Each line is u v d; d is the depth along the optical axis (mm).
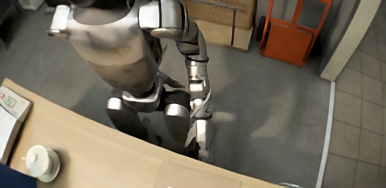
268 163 1402
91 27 482
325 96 1581
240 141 1481
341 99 1559
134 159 662
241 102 1606
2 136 645
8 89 786
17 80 1850
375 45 1777
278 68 1712
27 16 2305
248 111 1572
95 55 533
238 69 1729
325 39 1693
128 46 509
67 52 1935
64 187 627
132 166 653
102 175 643
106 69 588
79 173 647
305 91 1611
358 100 1542
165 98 834
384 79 1605
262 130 1504
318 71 1680
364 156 1342
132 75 612
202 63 684
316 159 1382
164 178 629
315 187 1299
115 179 637
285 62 1734
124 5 478
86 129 714
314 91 1606
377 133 1406
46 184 630
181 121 848
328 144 1417
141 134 1101
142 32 495
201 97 710
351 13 1106
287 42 1567
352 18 1099
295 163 1385
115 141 691
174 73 1747
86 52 532
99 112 1638
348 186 1266
